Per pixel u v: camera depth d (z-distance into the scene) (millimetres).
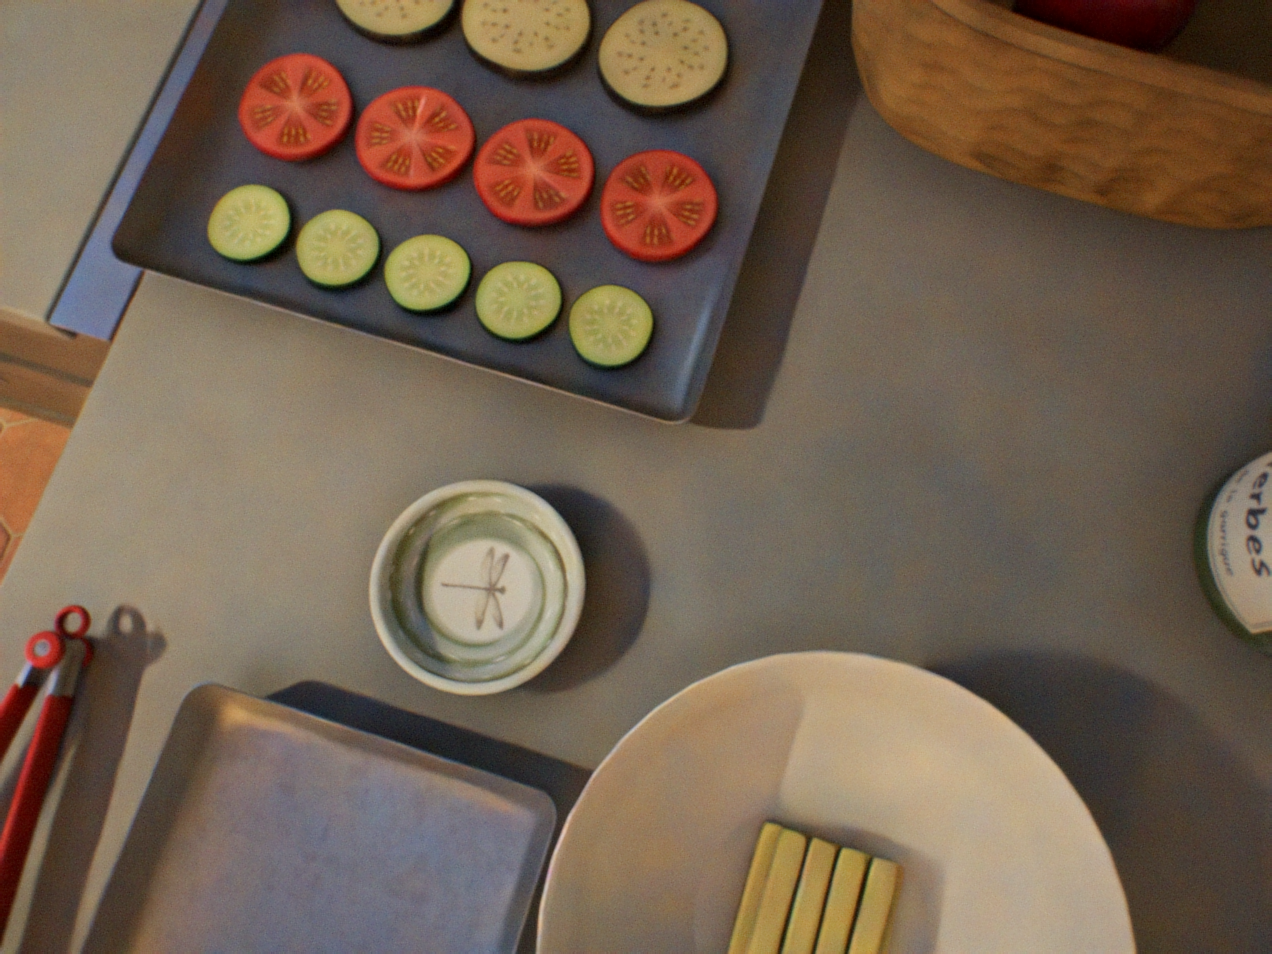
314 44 552
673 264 517
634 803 428
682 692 397
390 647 448
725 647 471
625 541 483
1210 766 456
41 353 881
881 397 501
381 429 498
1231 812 450
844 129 538
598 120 539
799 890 417
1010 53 433
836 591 477
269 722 460
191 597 478
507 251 520
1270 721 460
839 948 412
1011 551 481
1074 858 397
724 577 479
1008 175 521
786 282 516
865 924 414
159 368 507
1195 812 451
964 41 439
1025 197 528
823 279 517
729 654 470
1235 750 457
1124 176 493
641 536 484
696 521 486
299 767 457
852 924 421
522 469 493
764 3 556
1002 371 504
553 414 500
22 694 449
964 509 486
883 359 506
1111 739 459
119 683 468
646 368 503
